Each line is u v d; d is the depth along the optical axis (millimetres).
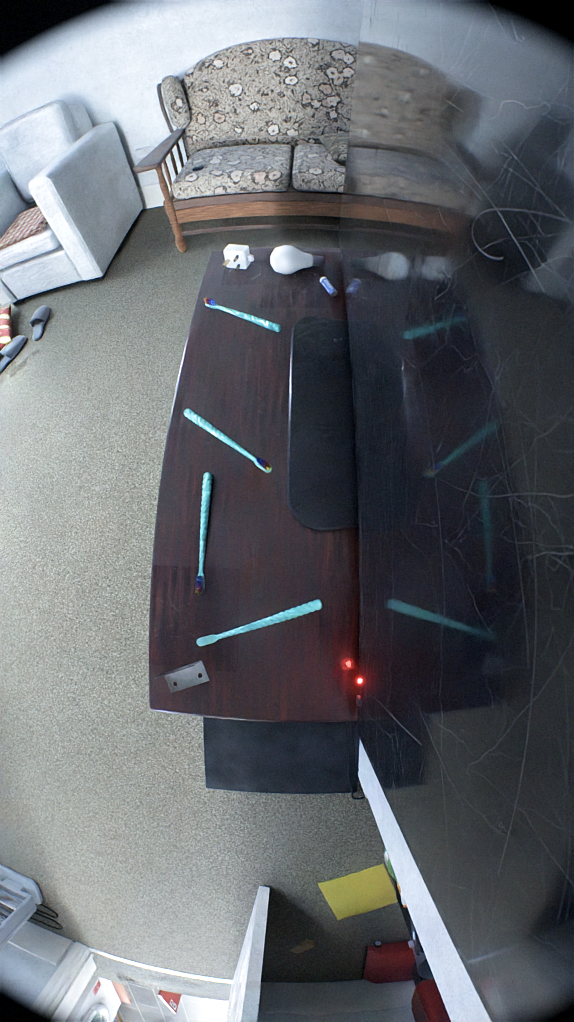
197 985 607
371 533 326
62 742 892
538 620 83
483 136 68
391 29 86
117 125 911
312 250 565
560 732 64
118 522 1068
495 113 55
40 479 1101
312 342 487
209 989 603
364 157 251
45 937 578
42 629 981
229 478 453
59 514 1072
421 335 174
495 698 100
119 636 987
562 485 75
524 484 93
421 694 171
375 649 290
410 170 143
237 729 897
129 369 1205
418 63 82
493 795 86
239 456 460
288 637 410
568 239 54
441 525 160
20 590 1008
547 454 81
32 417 1163
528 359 84
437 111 89
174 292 1305
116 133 911
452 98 73
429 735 152
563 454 74
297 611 398
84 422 1153
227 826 850
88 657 967
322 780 862
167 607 415
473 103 63
